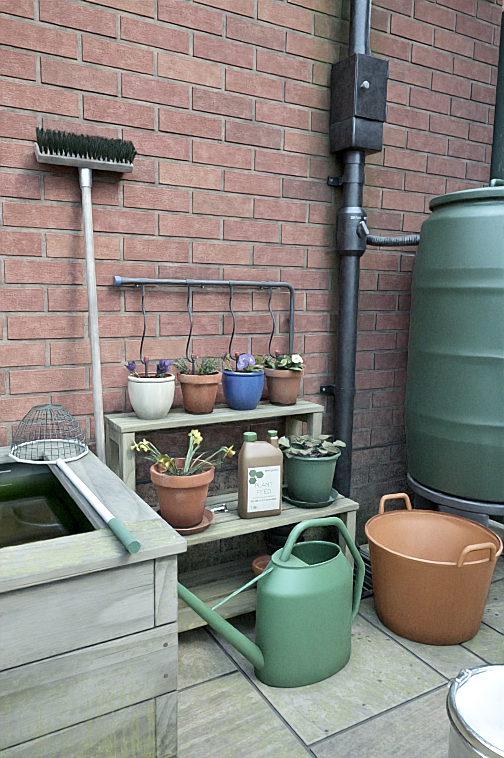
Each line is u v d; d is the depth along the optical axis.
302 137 1.932
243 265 1.891
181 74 1.704
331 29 1.932
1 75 1.479
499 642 1.676
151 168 1.697
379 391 2.254
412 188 2.197
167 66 1.681
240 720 1.355
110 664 0.987
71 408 1.675
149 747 1.047
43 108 1.535
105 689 0.989
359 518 2.289
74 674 0.957
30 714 0.930
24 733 0.929
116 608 0.979
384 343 2.230
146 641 1.015
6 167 1.513
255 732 1.319
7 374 1.581
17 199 1.535
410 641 1.673
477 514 1.886
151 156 1.695
